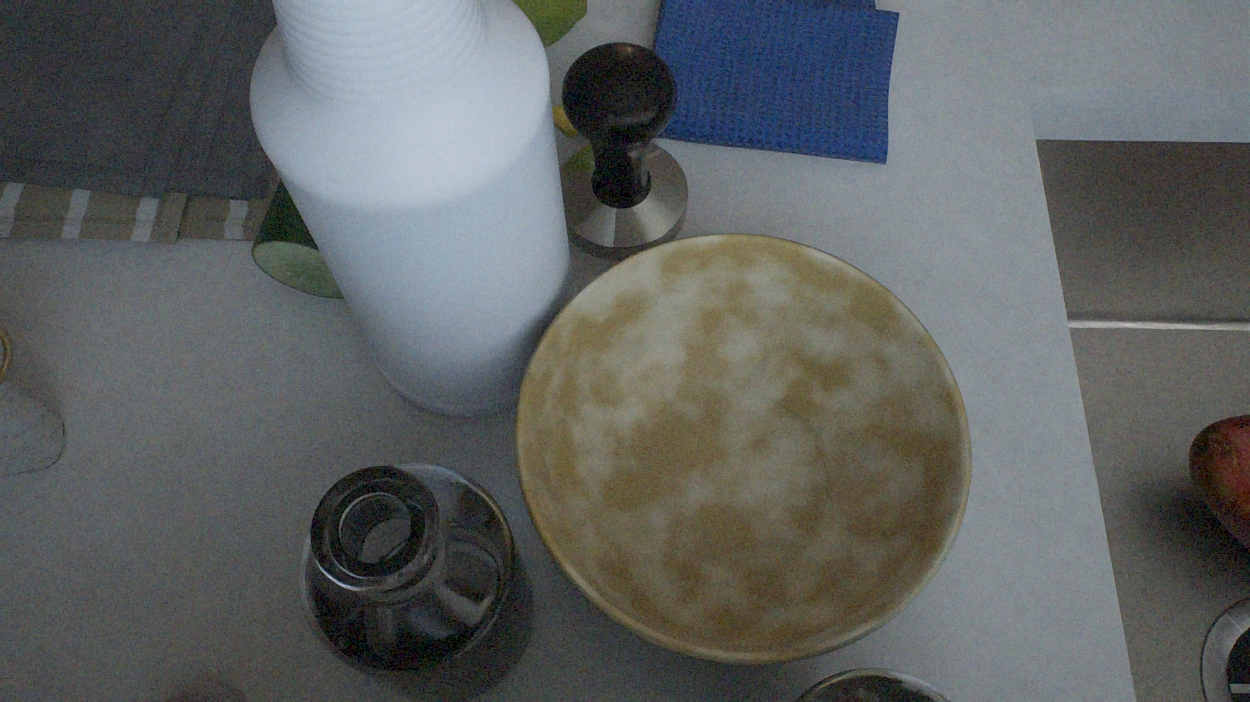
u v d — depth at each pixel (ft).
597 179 1.413
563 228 1.172
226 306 1.430
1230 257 2.022
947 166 1.527
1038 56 1.616
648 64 1.249
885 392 1.249
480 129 0.901
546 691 1.208
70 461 1.333
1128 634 1.971
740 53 1.578
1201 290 2.139
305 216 0.996
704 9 1.611
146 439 1.345
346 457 1.334
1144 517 2.070
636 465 1.297
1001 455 1.332
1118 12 1.654
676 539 1.259
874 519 1.218
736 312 1.308
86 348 1.402
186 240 1.476
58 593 1.259
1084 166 1.771
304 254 1.324
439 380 1.247
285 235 1.304
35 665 1.223
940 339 1.404
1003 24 1.644
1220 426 1.922
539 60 0.953
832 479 1.280
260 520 1.298
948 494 1.109
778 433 1.318
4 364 1.172
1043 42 1.628
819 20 1.605
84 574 1.269
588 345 1.244
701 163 1.531
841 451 1.283
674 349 1.319
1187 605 1.994
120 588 1.262
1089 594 1.254
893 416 1.241
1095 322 2.254
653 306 1.280
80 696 1.207
